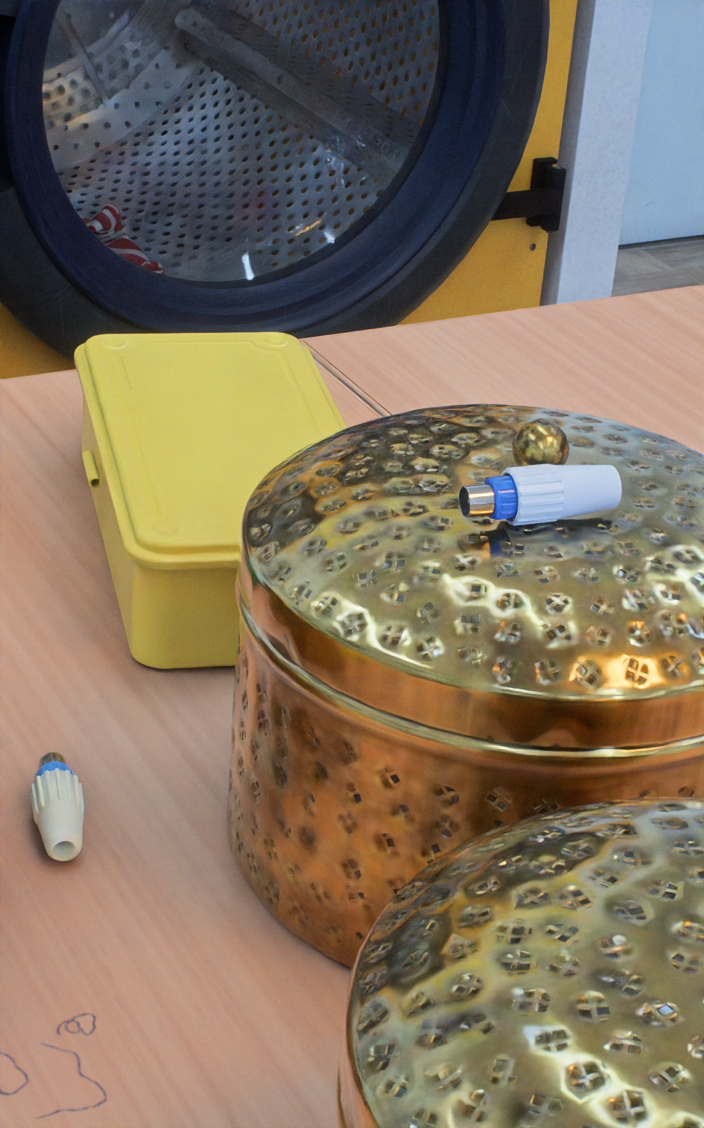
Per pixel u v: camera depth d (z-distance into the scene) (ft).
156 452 2.831
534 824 1.760
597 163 8.477
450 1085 1.490
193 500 2.721
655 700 2.029
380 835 2.133
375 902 2.167
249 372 3.077
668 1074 1.473
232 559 2.629
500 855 1.705
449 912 1.640
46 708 2.609
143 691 2.659
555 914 1.614
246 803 2.292
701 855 1.690
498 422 2.365
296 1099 2.056
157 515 2.678
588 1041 1.495
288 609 2.118
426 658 2.034
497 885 1.659
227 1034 2.128
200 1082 2.066
